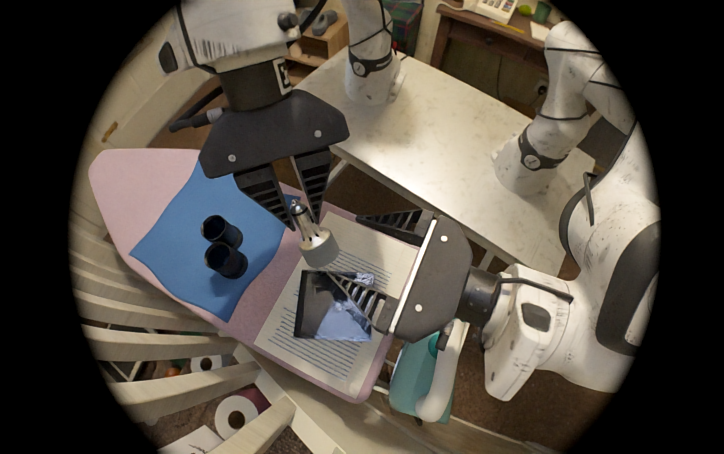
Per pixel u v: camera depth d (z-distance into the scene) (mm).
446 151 711
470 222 634
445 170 688
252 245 525
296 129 210
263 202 250
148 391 226
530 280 207
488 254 1213
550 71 439
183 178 583
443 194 661
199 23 134
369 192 1559
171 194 567
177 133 1718
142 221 542
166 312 526
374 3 563
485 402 1160
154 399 222
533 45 954
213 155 200
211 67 164
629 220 165
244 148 205
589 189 237
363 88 724
